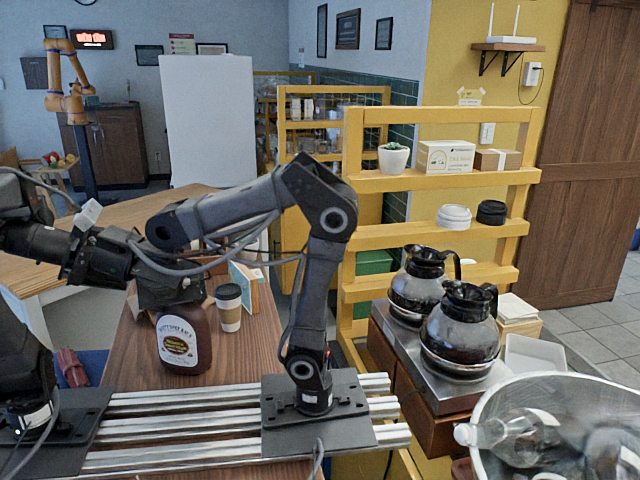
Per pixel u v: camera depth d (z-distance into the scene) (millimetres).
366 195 2763
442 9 2082
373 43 2813
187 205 607
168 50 5308
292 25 5304
